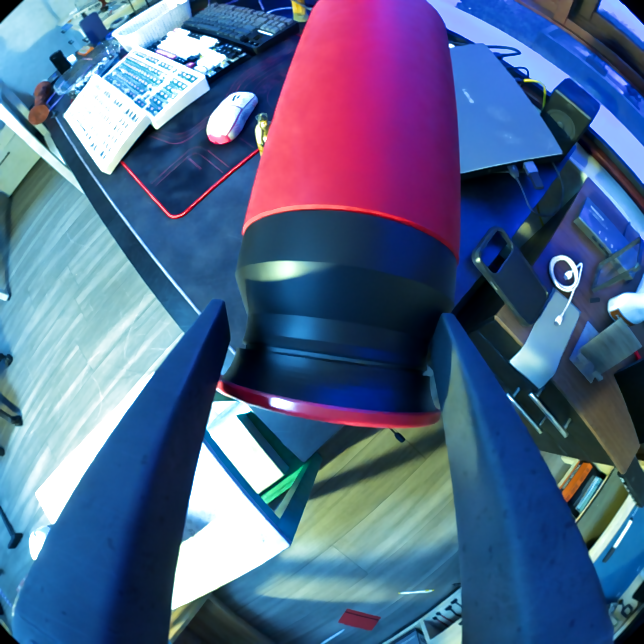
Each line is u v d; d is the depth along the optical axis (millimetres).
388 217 82
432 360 98
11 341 1317
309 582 1033
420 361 95
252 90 563
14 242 1452
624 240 477
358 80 86
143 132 564
